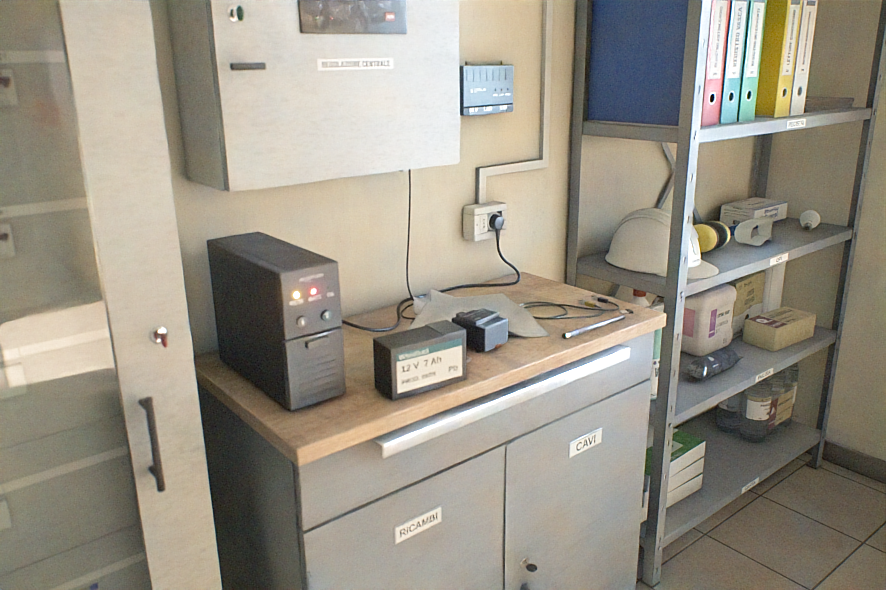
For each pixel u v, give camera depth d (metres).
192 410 1.131
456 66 1.450
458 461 1.343
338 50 1.282
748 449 2.506
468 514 1.394
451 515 1.364
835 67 2.410
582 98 1.914
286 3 1.204
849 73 2.381
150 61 0.980
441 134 1.465
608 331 1.532
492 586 1.491
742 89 1.860
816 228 2.395
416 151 1.436
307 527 1.158
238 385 1.304
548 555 1.590
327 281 1.176
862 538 2.262
